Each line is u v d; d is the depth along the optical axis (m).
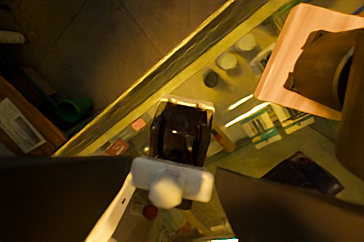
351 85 0.071
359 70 0.066
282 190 0.050
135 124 0.520
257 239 0.058
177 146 0.152
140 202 0.656
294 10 0.144
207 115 0.168
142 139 0.824
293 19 0.142
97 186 0.065
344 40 0.106
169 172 0.091
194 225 1.158
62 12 1.055
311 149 1.157
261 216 0.058
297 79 0.143
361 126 0.067
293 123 0.447
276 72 0.158
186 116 0.163
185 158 0.159
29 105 0.822
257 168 1.274
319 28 0.141
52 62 1.190
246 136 0.740
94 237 0.155
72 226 0.054
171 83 0.209
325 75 0.110
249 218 0.064
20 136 0.896
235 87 0.669
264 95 0.167
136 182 0.101
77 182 0.053
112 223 0.164
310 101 0.163
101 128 0.243
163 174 0.085
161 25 1.003
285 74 0.158
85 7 1.025
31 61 1.211
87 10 1.030
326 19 0.138
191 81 0.685
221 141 0.455
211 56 0.191
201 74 0.669
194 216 1.138
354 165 0.072
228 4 0.166
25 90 1.192
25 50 1.186
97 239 0.155
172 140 0.149
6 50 1.206
